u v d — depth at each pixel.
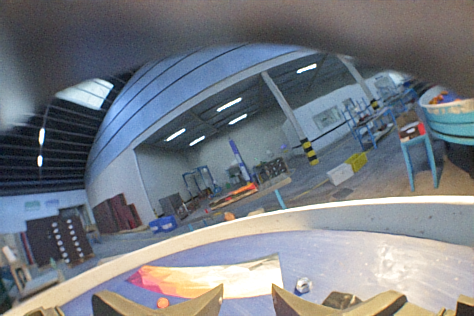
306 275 0.269
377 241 0.211
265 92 8.896
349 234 0.334
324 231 0.448
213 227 0.875
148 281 0.385
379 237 0.217
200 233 0.868
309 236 0.475
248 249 0.589
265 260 0.446
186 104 6.066
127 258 0.552
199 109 7.455
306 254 0.373
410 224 0.138
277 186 1.953
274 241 0.573
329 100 6.799
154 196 6.484
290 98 11.456
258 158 11.319
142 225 5.709
